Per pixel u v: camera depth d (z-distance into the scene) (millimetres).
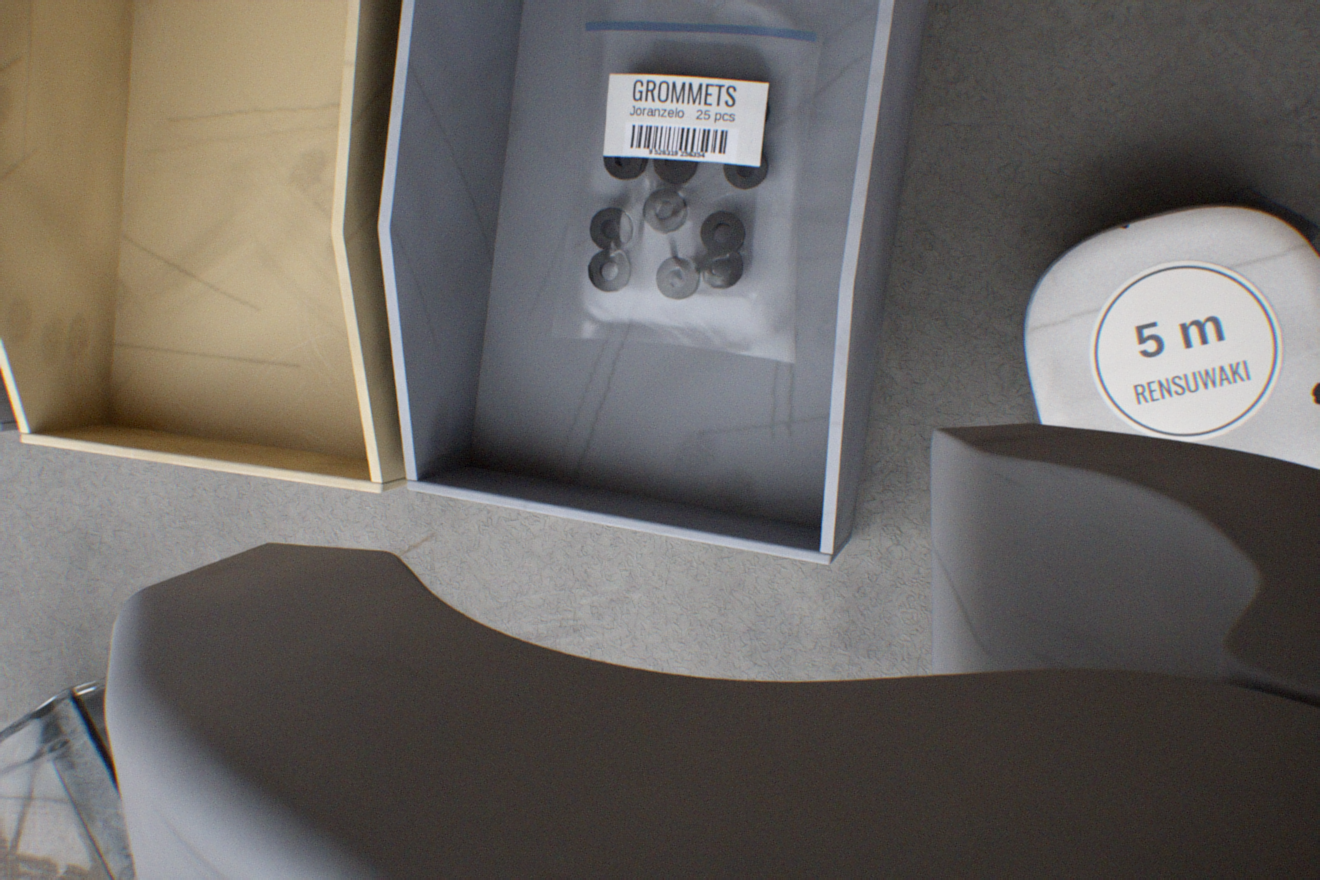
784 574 402
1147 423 338
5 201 398
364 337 369
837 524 358
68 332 431
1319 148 358
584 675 92
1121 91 370
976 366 384
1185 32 365
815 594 400
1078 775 78
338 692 94
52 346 424
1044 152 376
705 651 410
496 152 406
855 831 74
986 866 71
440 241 378
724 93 380
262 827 80
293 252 433
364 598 113
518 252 414
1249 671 87
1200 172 366
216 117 438
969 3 379
